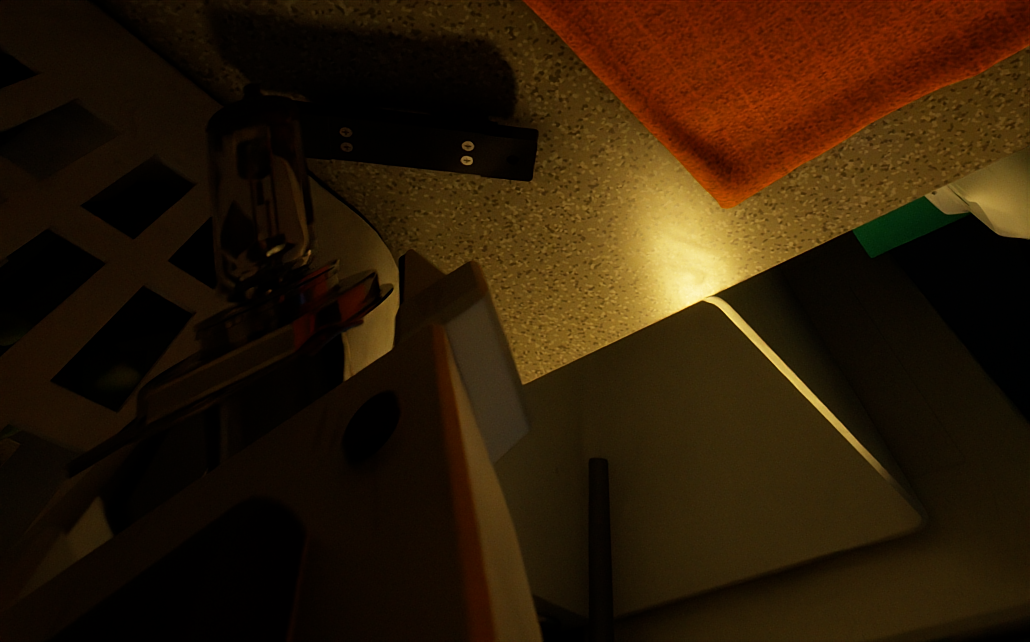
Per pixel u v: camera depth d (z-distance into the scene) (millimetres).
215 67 185
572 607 507
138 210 175
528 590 51
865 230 475
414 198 217
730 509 518
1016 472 430
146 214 175
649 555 532
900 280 610
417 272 88
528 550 502
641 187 216
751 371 608
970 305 1634
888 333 573
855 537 446
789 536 474
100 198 208
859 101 179
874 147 208
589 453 650
